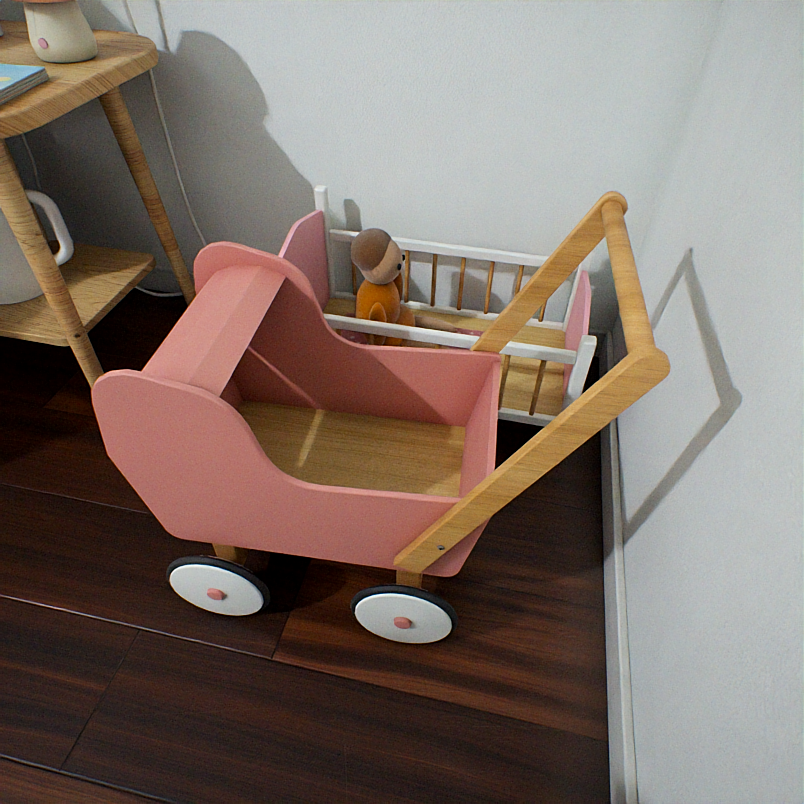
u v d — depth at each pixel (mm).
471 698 696
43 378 1085
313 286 1037
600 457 971
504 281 1103
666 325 755
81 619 758
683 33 792
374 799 623
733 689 424
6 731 665
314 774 638
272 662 722
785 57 526
